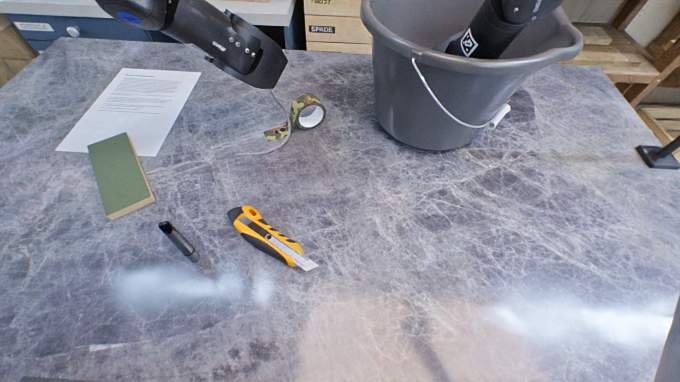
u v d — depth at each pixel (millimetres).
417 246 506
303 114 693
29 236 498
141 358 400
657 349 423
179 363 398
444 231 524
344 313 440
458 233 522
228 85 749
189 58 813
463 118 520
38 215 522
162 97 715
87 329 419
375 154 626
